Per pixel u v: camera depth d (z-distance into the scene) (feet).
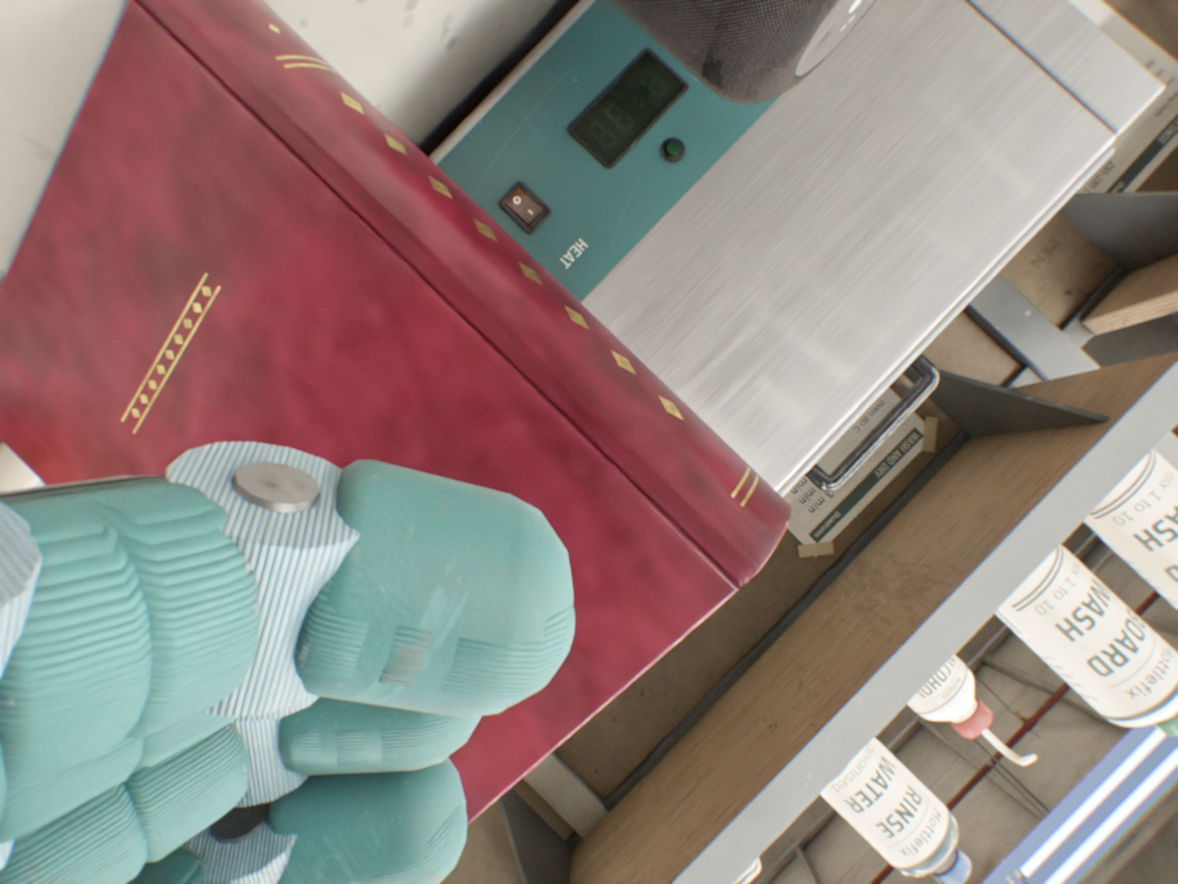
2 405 0.813
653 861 2.255
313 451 0.707
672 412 0.661
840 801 2.299
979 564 1.989
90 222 0.722
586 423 0.624
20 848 0.196
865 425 2.962
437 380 0.652
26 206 0.734
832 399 1.126
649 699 2.971
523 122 1.157
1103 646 2.197
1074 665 2.250
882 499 2.956
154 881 0.247
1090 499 1.979
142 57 0.663
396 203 0.638
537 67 1.158
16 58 0.624
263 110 0.643
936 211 1.128
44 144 0.700
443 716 0.257
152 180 0.690
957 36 1.134
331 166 0.637
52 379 0.783
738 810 2.074
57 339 0.768
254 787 0.254
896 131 1.134
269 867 0.254
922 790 2.319
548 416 0.630
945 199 1.128
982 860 13.047
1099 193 2.712
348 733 0.250
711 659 2.966
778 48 0.787
